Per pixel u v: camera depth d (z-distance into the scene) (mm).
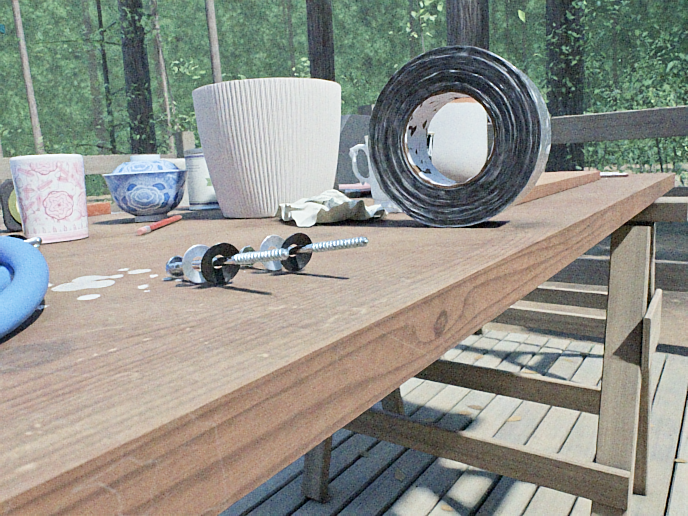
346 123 2203
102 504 112
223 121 609
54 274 331
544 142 412
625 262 957
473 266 281
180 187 694
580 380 1929
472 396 1856
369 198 908
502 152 413
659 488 1275
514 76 399
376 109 460
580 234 461
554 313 1884
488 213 427
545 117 418
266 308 219
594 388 1255
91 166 3321
